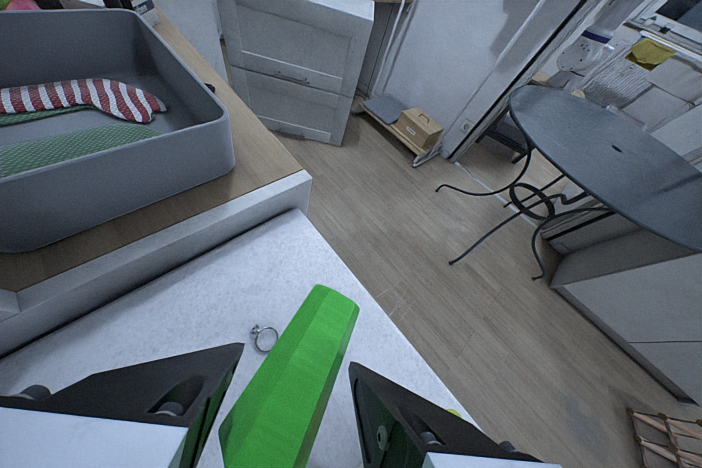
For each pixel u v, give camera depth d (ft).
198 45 3.237
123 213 0.628
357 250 3.998
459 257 4.059
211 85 1.011
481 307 3.915
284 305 0.706
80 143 0.689
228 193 0.754
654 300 3.328
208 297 0.673
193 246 0.706
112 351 0.562
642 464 3.130
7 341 0.514
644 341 3.658
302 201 0.967
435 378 0.688
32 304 0.493
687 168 3.039
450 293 3.933
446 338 3.497
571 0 3.350
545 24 3.655
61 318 0.571
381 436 0.224
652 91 9.218
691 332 3.186
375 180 5.060
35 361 0.523
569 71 5.054
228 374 0.253
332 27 3.449
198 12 2.973
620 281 3.528
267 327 0.646
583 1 3.432
